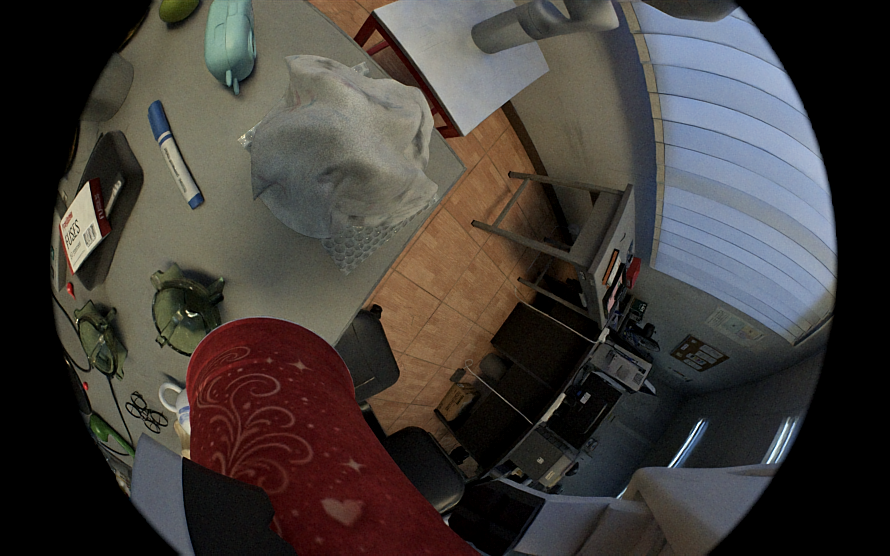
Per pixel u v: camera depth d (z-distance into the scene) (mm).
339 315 292
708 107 323
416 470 603
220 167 156
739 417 693
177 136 110
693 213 715
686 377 2218
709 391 1800
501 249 1593
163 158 107
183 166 122
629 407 3639
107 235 59
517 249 1696
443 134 544
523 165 1446
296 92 123
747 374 835
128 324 104
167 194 124
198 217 156
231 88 129
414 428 755
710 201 582
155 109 70
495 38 367
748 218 416
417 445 686
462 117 475
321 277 262
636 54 427
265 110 163
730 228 545
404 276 1235
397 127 136
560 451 1111
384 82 162
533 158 1424
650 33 281
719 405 1290
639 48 367
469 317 1651
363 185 149
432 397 1773
